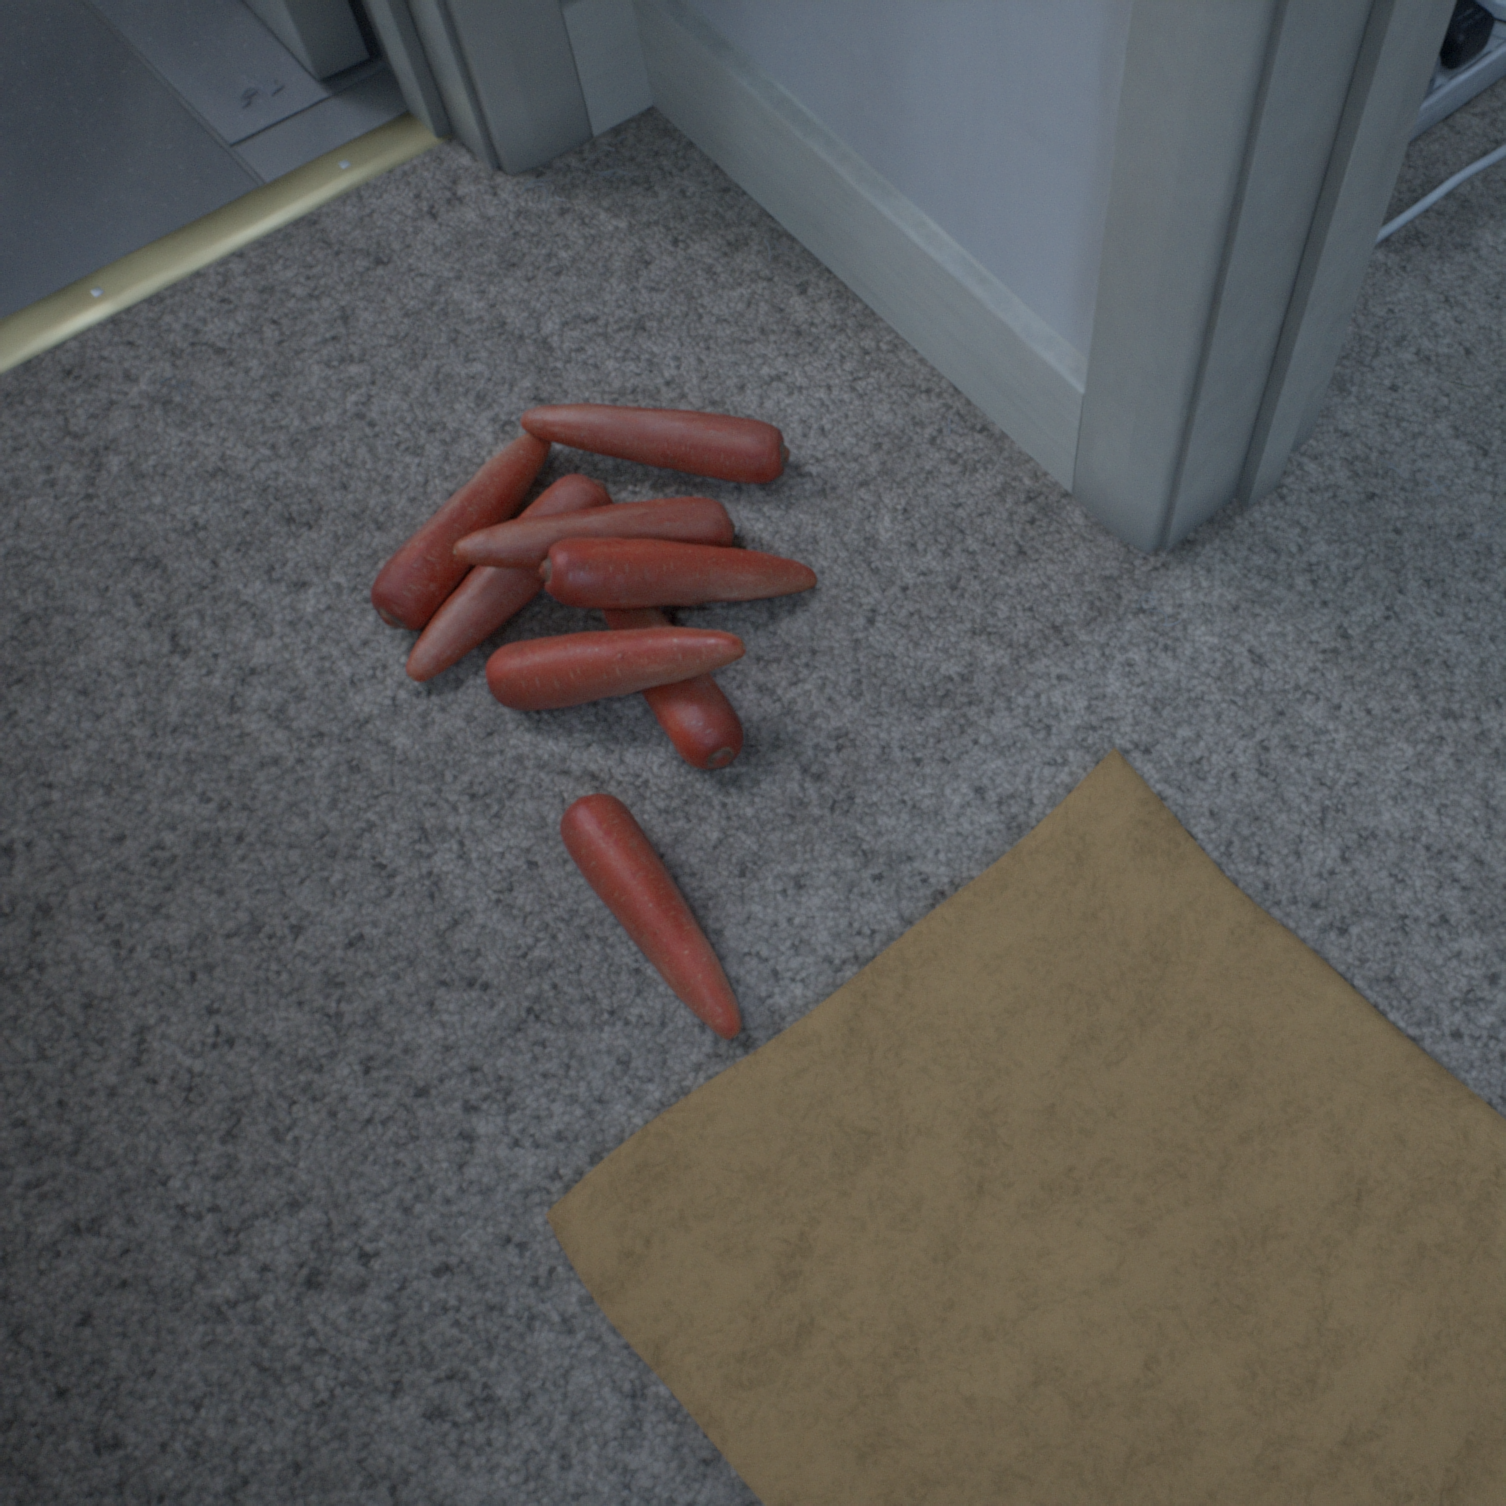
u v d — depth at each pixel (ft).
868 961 2.852
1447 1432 2.615
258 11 3.526
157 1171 2.566
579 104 3.468
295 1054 2.667
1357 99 2.410
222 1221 2.547
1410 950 2.986
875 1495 2.460
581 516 2.943
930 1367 2.560
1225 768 3.098
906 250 3.184
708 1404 2.486
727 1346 2.523
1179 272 2.575
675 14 3.302
